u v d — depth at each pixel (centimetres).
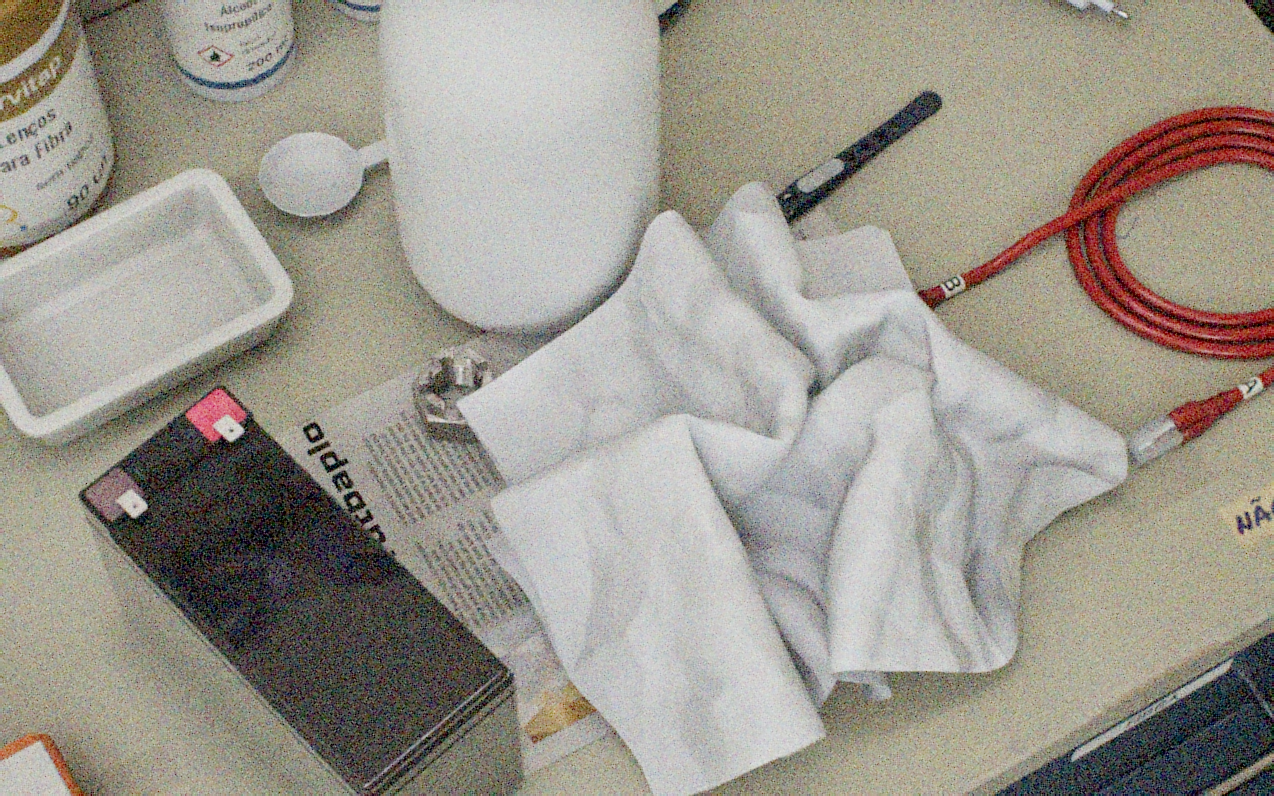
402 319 102.1
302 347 101.4
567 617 92.2
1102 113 107.3
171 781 92.4
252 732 90.2
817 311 94.2
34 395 99.9
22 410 96.5
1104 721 95.0
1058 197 105.2
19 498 98.0
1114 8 108.8
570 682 94.4
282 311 98.9
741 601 88.6
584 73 88.6
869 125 106.9
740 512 96.0
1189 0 110.4
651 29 91.0
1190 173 105.9
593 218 94.8
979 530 96.0
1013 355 101.5
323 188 105.0
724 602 88.5
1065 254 103.8
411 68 89.4
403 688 84.0
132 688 94.2
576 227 94.8
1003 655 93.7
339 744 83.0
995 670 94.8
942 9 110.0
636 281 97.7
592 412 97.7
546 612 92.7
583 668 91.6
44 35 94.1
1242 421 100.1
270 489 87.7
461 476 98.6
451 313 101.0
